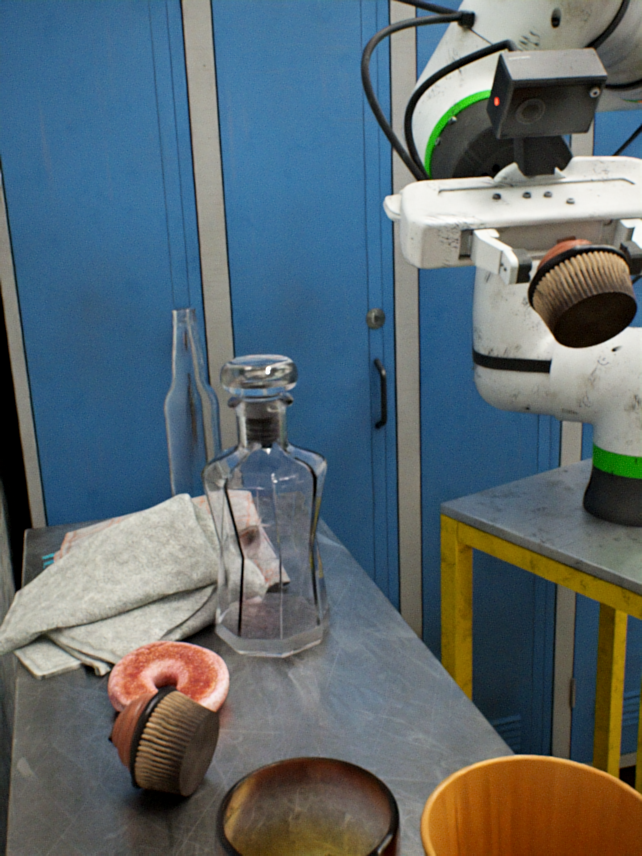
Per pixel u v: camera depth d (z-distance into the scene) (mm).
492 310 1271
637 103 1081
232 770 619
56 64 1272
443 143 715
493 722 1758
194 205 1369
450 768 611
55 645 783
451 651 1393
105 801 594
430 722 663
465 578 1363
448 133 713
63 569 853
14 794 604
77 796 600
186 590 806
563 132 632
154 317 1394
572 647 1766
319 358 1482
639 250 593
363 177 1429
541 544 1194
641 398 1197
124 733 586
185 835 560
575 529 1234
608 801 363
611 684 1636
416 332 1516
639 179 662
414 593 1640
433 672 728
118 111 1308
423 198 639
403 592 1633
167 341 1408
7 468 1598
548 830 380
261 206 1397
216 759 631
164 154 1340
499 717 1761
